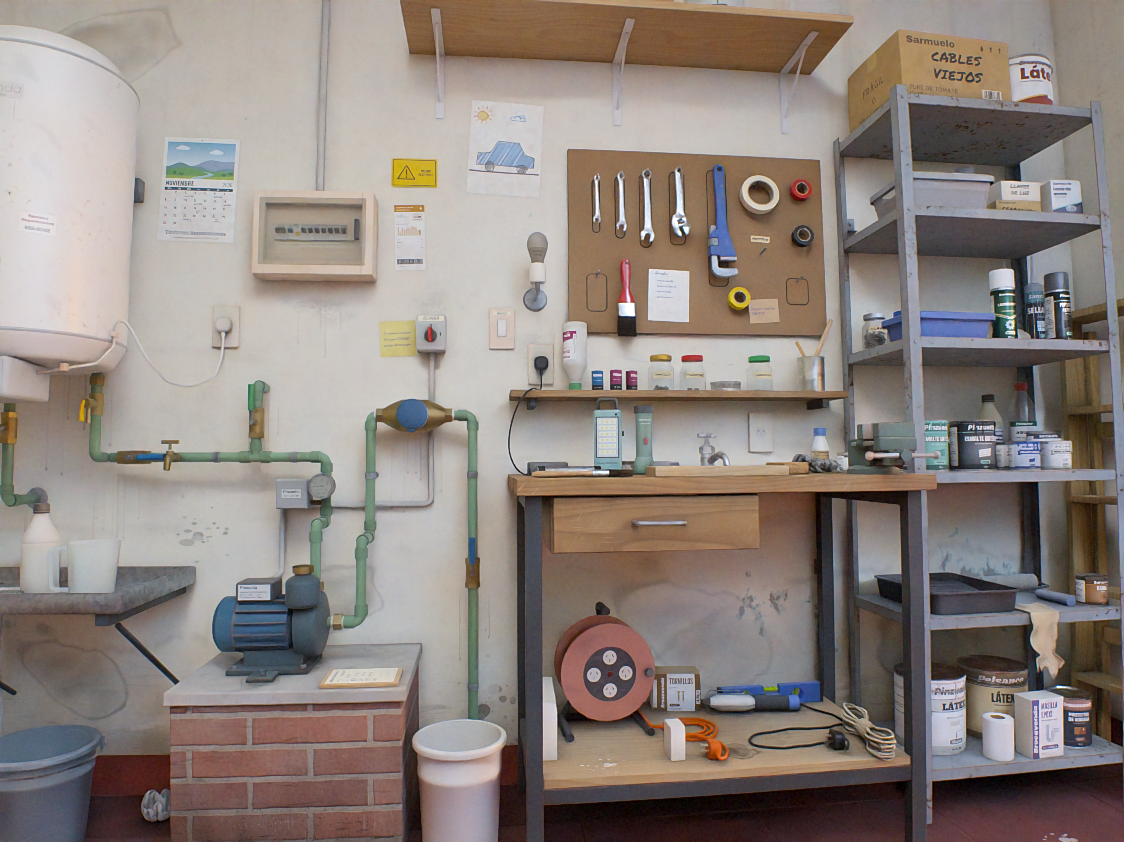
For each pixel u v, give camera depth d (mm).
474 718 1893
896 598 1960
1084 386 2113
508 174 2081
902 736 1878
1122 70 2035
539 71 2114
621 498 1535
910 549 1612
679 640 2048
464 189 2069
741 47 2050
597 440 1825
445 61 2087
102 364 1701
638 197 2098
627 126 2130
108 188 1675
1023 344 1817
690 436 2089
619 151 2102
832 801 1846
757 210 2084
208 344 1969
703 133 2152
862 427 1627
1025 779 1929
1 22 1965
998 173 2245
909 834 1583
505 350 2051
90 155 1629
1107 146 2100
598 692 1737
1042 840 1608
